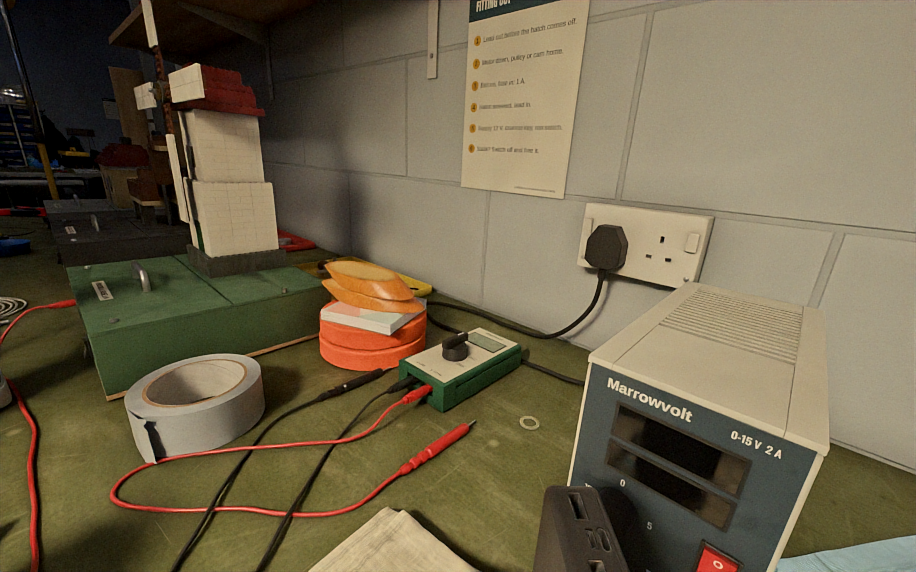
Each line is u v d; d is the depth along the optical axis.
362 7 0.781
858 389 0.388
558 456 0.367
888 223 0.352
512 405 0.441
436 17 0.653
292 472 0.331
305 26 0.935
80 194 5.964
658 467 0.213
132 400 0.342
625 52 0.471
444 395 0.410
